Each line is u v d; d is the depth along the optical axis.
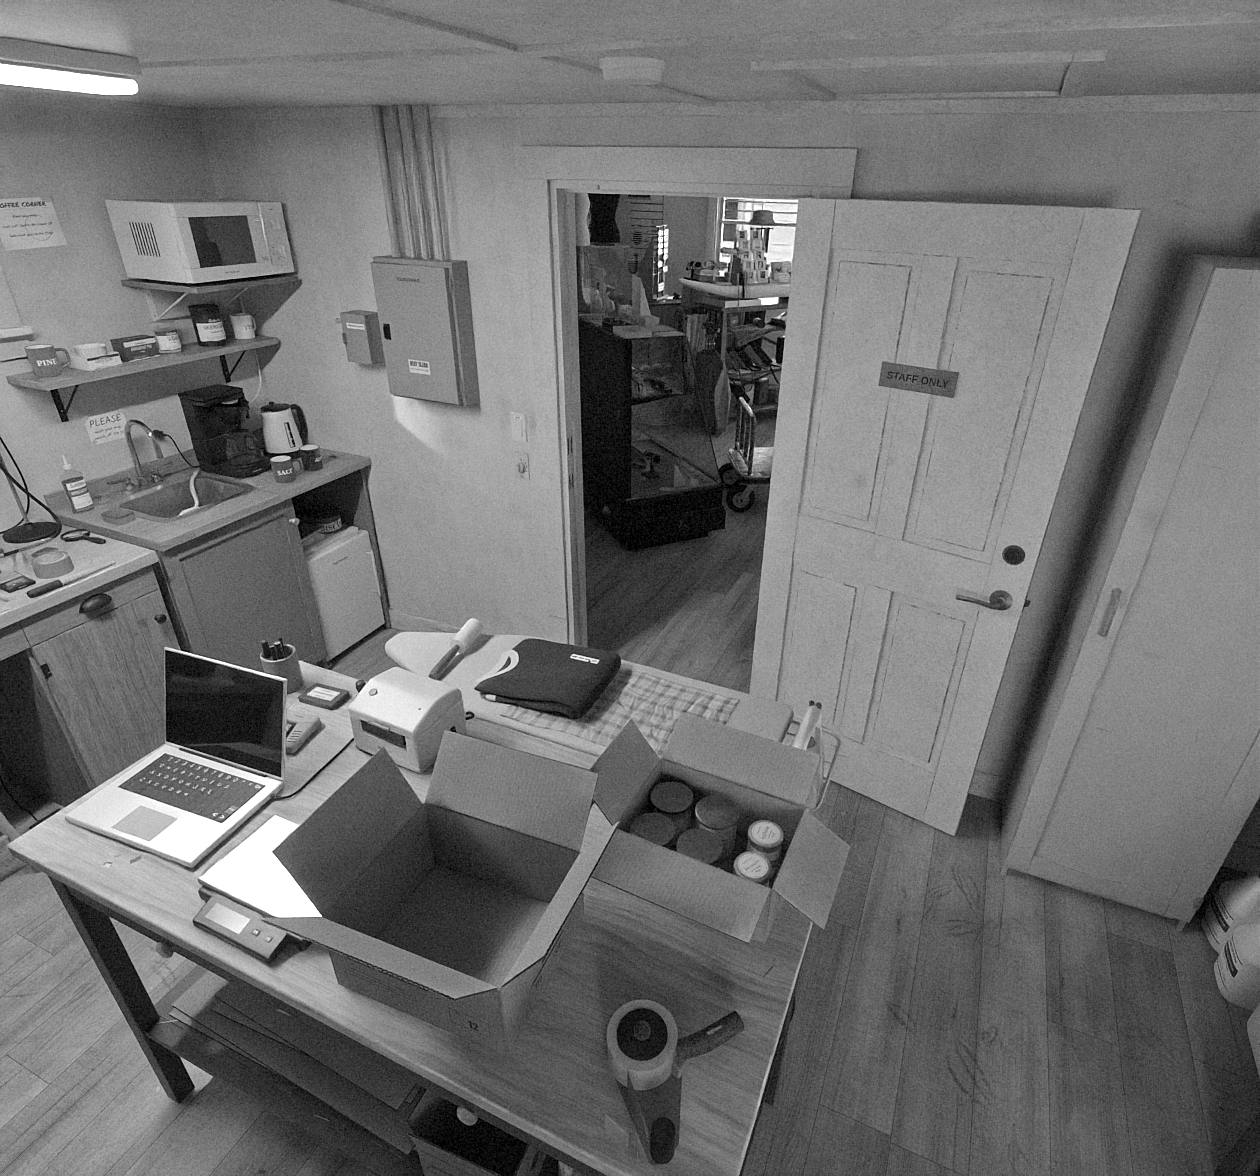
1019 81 1.578
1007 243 1.869
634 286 4.433
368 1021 1.138
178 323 3.048
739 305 6.550
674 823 1.407
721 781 1.432
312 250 3.008
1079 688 2.115
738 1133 1.014
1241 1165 1.661
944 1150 1.796
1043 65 1.300
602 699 1.856
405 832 1.283
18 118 2.434
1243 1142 1.673
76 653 2.376
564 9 1.042
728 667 3.570
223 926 1.251
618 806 1.346
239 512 2.813
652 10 1.034
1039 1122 1.854
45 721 2.426
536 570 3.270
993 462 2.094
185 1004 1.749
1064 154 1.923
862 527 2.414
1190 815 2.154
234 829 1.454
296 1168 1.735
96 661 2.436
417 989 1.100
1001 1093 1.912
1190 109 1.779
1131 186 1.897
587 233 4.560
